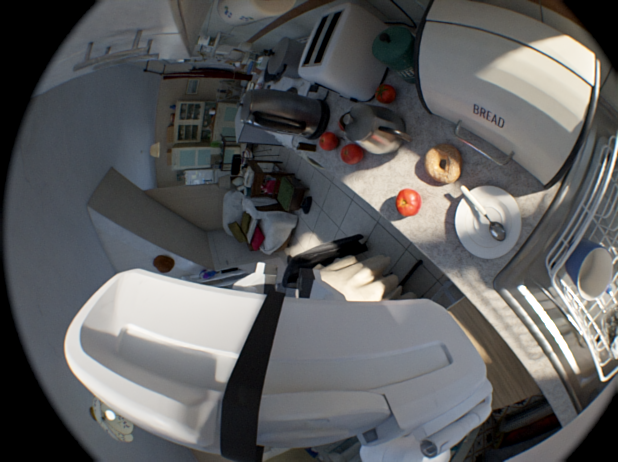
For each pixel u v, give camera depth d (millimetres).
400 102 399
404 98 387
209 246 2618
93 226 864
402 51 243
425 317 95
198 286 76
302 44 560
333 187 2014
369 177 522
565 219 161
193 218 2513
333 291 117
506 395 258
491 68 132
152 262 1617
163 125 3227
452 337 79
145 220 1552
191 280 2063
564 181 150
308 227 2481
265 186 2337
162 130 3291
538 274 215
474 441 535
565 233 153
